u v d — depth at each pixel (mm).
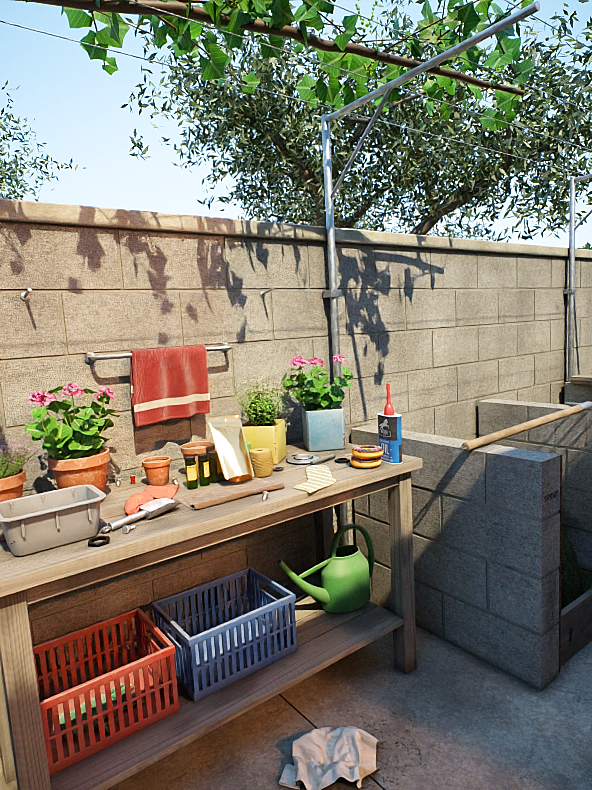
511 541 1816
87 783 1271
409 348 2645
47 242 1622
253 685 1587
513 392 3239
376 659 2023
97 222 1687
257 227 2043
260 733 1686
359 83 1968
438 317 2762
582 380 3423
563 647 1920
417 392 2704
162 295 1855
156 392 1775
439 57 1703
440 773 1499
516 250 3114
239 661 1605
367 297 2446
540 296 3349
